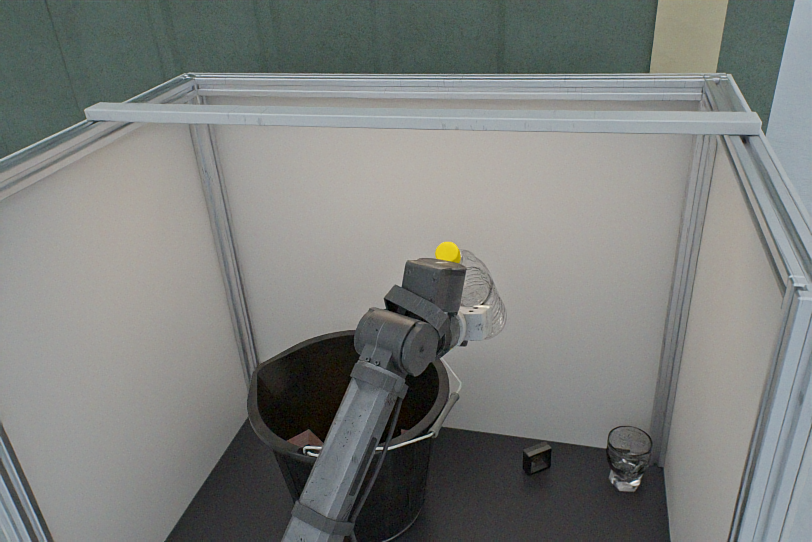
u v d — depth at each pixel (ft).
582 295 3.959
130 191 3.493
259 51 4.383
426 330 2.403
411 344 2.333
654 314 3.905
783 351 1.647
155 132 3.657
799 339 1.613
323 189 4.044
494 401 4.500
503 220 3.853
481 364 4.380
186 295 4.050
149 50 4.591
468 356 4.375
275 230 4.272
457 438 4.614
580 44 3.847
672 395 4.020
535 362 4.268
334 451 2.313
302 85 3.656
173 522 4.107
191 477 4.260
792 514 1.861
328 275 4.339
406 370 2.391
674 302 3.730
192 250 4.077
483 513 4.062
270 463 4.517
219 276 4.400
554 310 4.054
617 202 3.639
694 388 3.400
